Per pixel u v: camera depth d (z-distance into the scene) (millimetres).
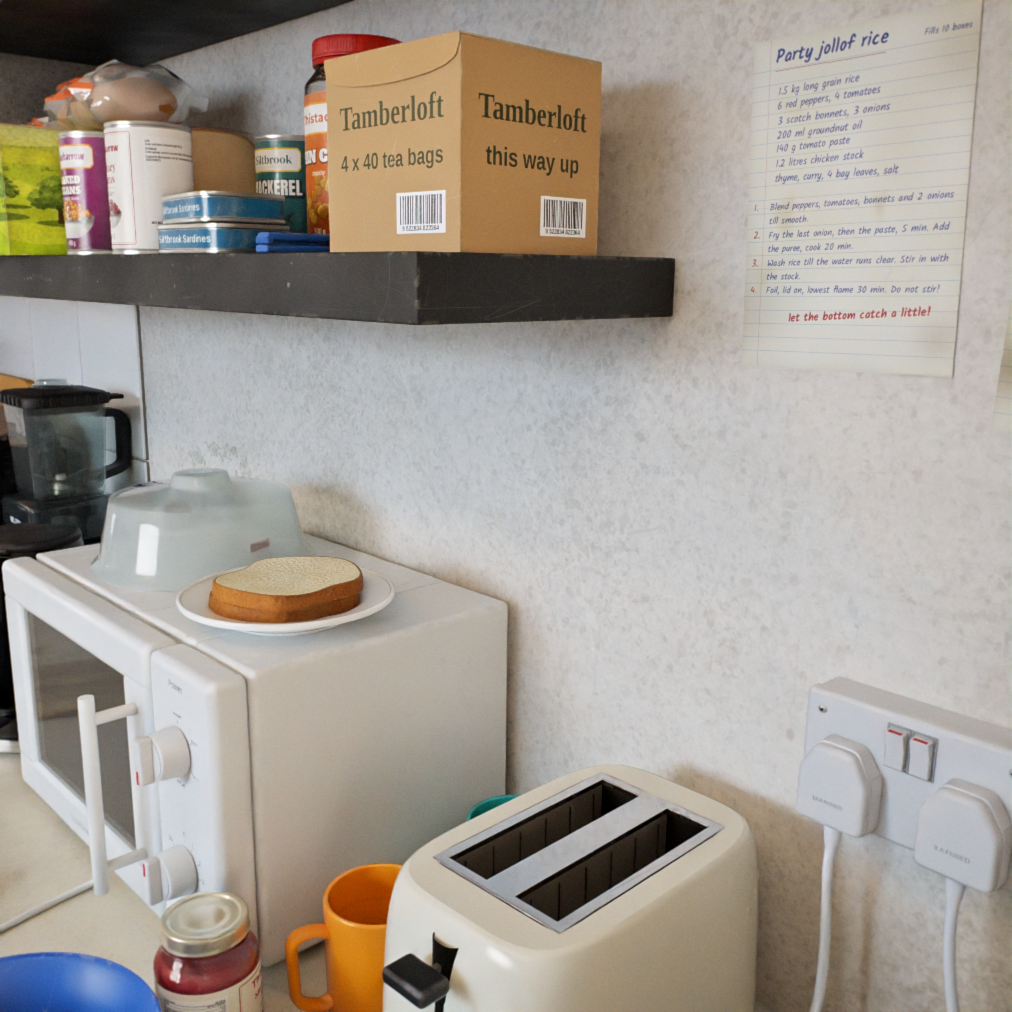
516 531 923
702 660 790
